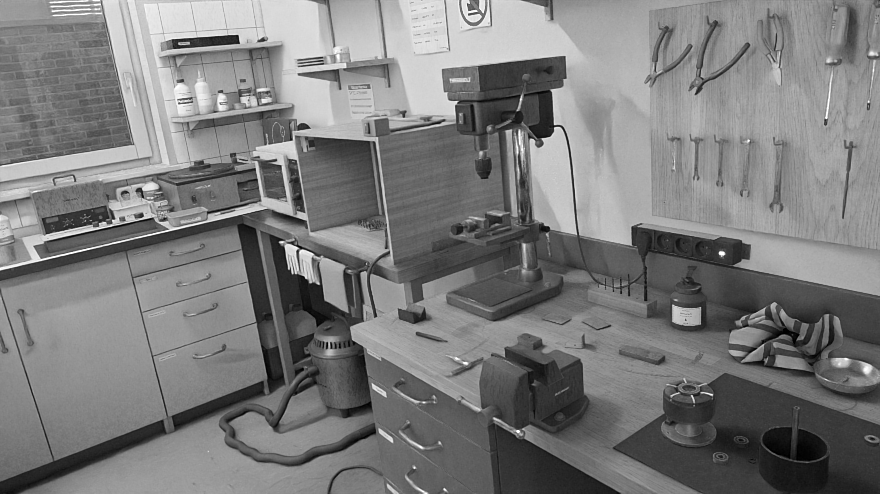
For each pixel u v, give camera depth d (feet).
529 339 4.706
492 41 6.487
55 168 9.594
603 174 5.774
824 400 3.661
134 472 8.244
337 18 8.796
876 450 3.174
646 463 3.275
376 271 6.207
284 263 11.715
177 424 9.288
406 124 6.632
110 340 8.369
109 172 10.123
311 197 7.420
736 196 4.731
